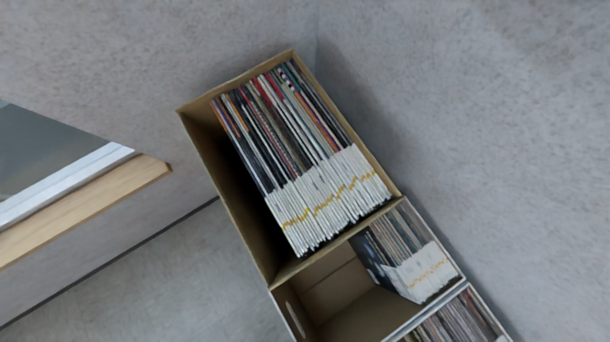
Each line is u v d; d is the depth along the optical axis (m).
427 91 0.277
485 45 0.191
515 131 0.208
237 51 0.373
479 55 0.200
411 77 0.288
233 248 1.024
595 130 0.157
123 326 0.948
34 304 0.908
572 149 0.175
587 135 0.162
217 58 0.363
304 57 0.491
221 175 0.354
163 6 0.256
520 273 0.303
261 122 0.341
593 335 0.249
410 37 0.256
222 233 1.042
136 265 1.011
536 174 0.212
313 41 0.460
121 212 0.640
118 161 0.524
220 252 1.020
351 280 0.565
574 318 0.260
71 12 0.215
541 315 0.309
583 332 0.259
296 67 0.368
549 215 0.222
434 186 0.375
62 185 0.504
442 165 0.328
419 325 0.380
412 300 0.406
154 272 1.002
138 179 0.528
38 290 0.799
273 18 0.356
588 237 0.199
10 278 0.604
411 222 0.423
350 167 0.325
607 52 0.132
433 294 0.391
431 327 0.378
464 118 0.250
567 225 0.211
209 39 0.325
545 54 0.159
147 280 0.994
